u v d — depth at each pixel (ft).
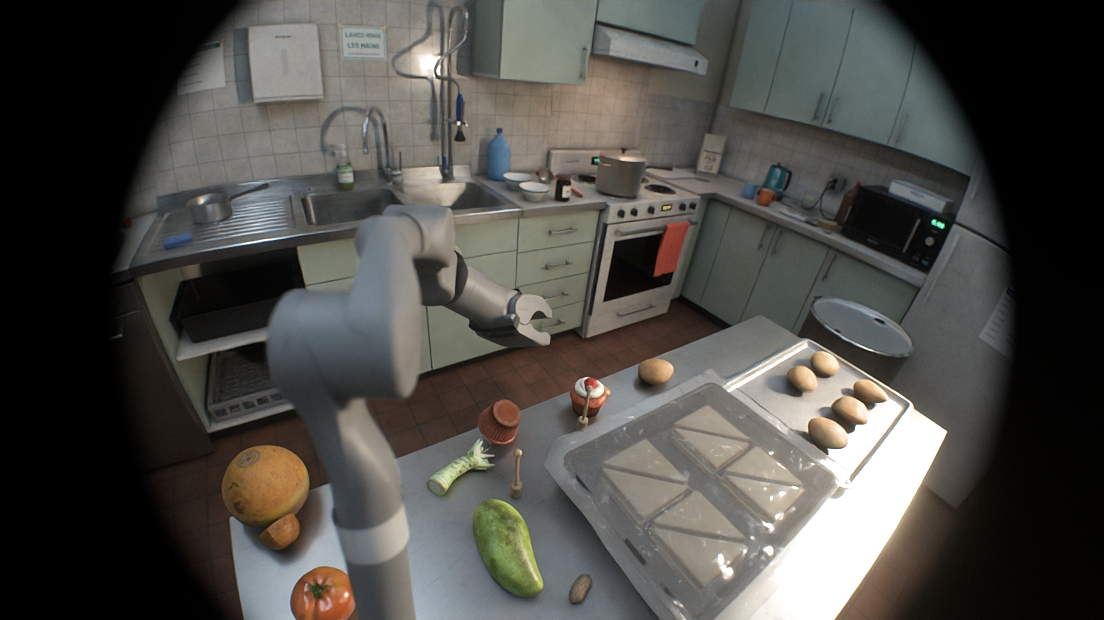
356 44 5.183
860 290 6.540
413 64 5.762
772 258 7.814
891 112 5.990
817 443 2.542
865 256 6.238
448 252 1.361
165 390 4.201
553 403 2.685
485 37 5.688
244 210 4.920
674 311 9.964
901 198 6.079
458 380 7.009
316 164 5.720
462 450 2.283
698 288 9.539
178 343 4.526
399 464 2.150
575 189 7.186
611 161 6.807
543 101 7.286
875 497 2.243
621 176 6.876
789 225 7.236
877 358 4.826
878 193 6.187
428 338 6.292
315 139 5.538
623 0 5.979
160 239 4.006
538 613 1.602
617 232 7.057
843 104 6.623
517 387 7.024
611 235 7.092
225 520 4.304
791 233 7.365
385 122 5.766
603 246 7.216
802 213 7.496
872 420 2.833
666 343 8.715
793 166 8.685
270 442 5.396
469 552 1.795
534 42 5.610
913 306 5.496
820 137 8.017
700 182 9.047
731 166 9.997
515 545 1.685
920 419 2.904
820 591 1.744
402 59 5.638
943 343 5.218
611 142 8.652
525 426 2.489
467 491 2.066
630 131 8.785
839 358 3.417
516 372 7.359
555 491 2.127
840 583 1.777
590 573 1.774
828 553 1.922
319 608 1.333
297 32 4.447
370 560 0.819
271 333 0.646
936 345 5.309
